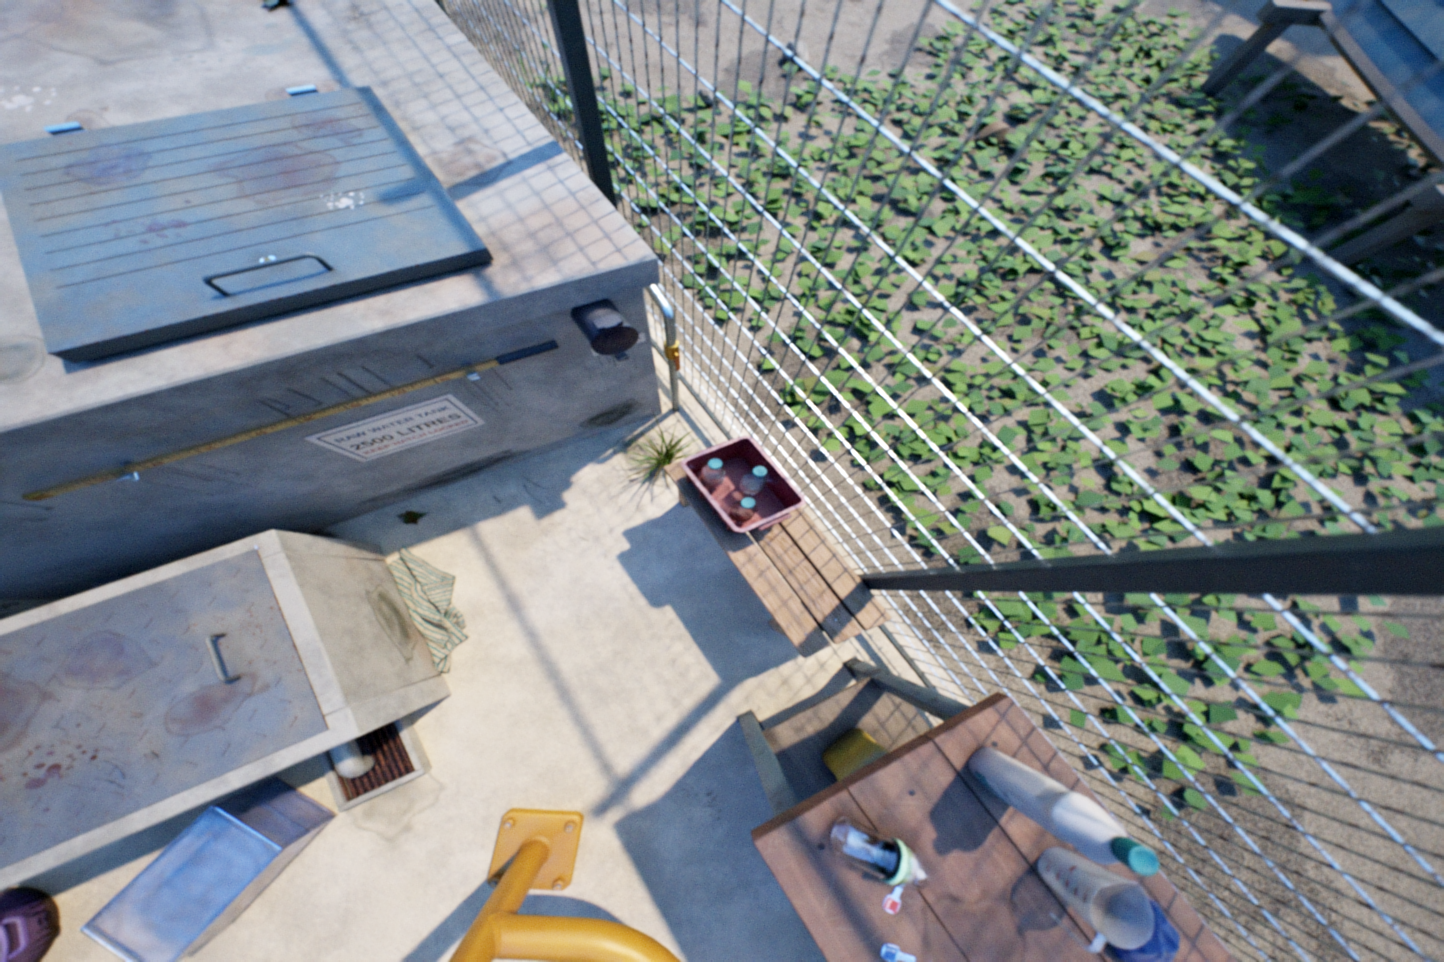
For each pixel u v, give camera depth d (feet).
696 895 4.348
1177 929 2.415
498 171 3.469
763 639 5.251
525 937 3.207
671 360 4.885
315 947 4.039
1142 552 1.730
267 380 2.898
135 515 3.758
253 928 4.059
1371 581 1.108
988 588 2.548
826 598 4.143
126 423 2.773
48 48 3.654
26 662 3.486
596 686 4.957
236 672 3.553
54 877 4.098
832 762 3.887
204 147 3.152
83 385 2.607
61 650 3.531
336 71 3.781
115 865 4.155
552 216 3.333
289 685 3.544
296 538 4.180
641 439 6.095
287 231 2.925
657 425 6.189
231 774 3.325
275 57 3.796
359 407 3.622
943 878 2.430
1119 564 1.716
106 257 2.755
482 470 5.652
